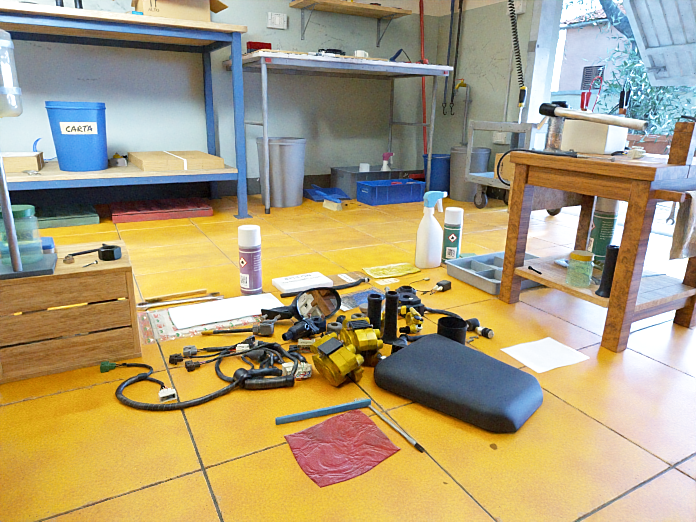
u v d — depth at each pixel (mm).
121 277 1016
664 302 1194
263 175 2730
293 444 807
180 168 2304
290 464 764
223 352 1080
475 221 2512
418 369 957
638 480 746
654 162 1093
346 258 1835
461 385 904
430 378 926
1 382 963
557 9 2862
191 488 711
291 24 2983
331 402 928
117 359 1057
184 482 722
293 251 1910
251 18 2863
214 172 2353
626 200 1088
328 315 1297
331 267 1726
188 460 768
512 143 2950
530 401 886
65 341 999
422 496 706
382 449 801
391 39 3332
